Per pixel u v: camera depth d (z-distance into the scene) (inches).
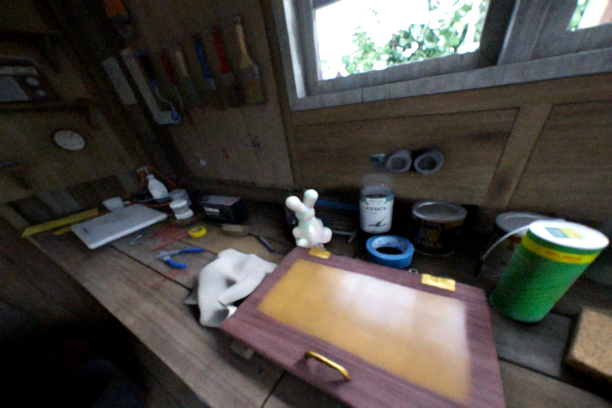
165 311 17.46
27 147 37.76
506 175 18.49
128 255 26.15
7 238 39.22
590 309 13.37
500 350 12.01
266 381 12.05
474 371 10.19
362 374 10.64
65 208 44.75
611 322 11.65
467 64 17.40
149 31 28.37
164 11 25.57
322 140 25.30
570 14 13.86
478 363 10.46
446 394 9.54
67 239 32.21
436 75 18.73
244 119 28.68
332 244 22.90
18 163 37.28
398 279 15.79
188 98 31.72
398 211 24.57
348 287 15.67
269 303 15.24
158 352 14.37
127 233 30.70
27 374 35.79
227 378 12.43
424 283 15.16
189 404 38.08
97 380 37.99
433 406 9.25
